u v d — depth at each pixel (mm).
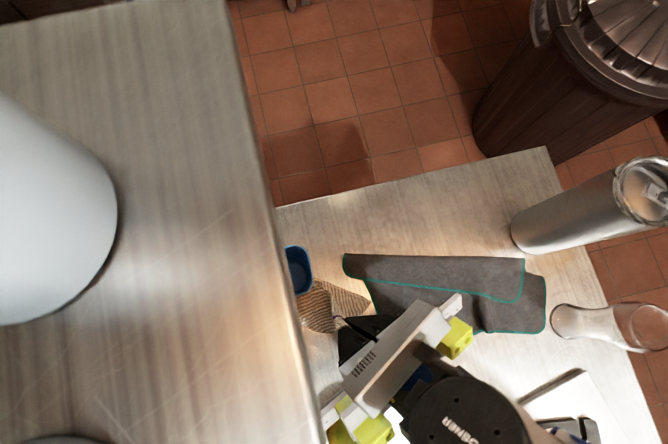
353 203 572
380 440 302
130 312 127
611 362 527
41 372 123
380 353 265
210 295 129
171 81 146
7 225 87
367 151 1531
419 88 1594
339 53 1625
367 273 538
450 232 564
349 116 1563
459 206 573
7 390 122
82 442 114
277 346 126
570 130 1124
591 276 552
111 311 127
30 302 110
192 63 148
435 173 584
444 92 1591
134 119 142
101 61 147
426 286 536
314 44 1633
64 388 122
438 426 202
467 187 579
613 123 1051
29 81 145
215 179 138
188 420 121
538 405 501
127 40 150
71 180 109
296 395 123
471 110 1575
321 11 1669
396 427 507
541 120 1155
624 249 1457
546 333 535
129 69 147
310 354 525
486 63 1622
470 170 585
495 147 1439
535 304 538
